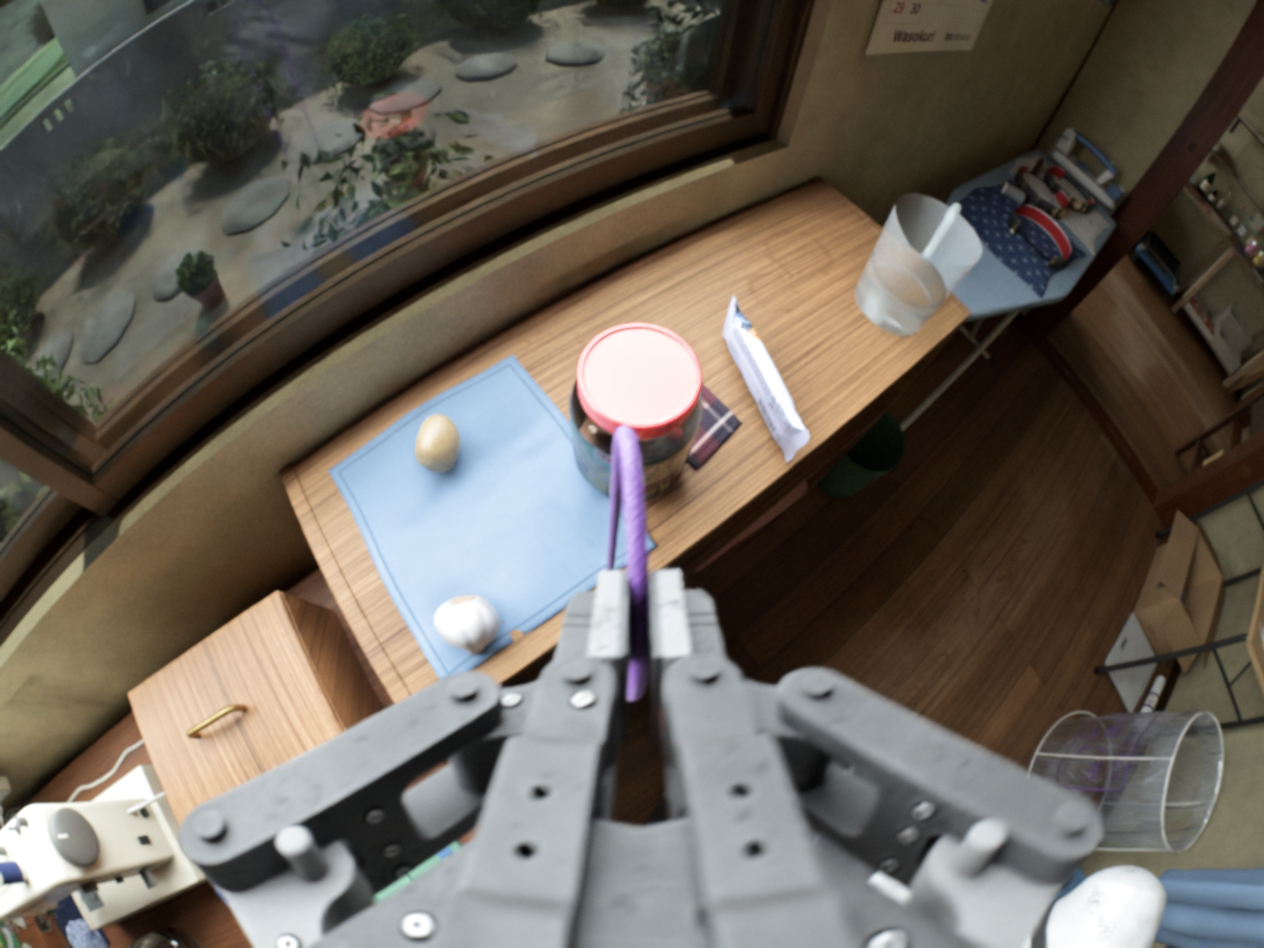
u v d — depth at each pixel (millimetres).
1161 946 411
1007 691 1260
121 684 483
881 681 1274
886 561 1406
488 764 79
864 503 1470
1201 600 1224
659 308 569
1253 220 1364
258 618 451
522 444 497
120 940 308
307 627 487
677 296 577
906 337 581
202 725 376
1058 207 975
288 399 418
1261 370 1620
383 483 474
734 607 1340
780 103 540
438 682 83
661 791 1150
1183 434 1715
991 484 1522
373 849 60
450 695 79
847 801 76
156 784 416
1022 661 1296
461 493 475
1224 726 758
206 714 402
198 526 435
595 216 513
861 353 565
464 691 79
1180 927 290
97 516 352
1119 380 1782
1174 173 869
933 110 716
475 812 77
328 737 414
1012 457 1568
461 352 543
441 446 445
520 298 537
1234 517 1142
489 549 457
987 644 1317
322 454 482
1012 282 822
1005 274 829
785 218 645
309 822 51
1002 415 1632
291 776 57
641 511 125
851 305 592
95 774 434
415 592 438
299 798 54
